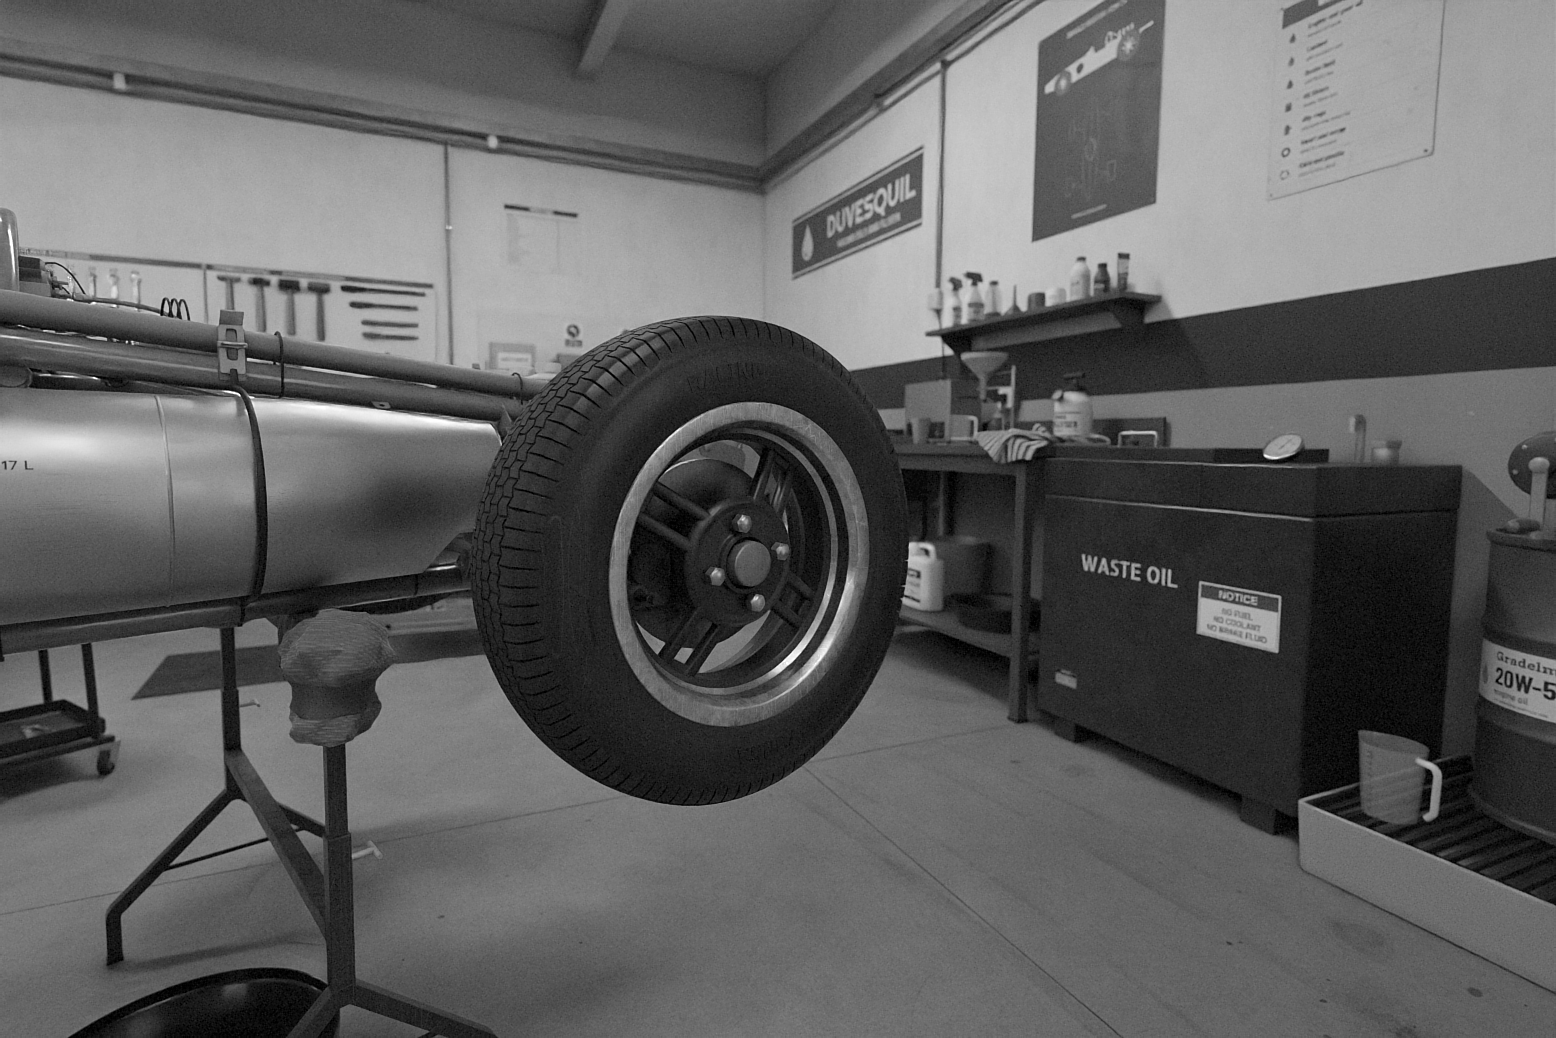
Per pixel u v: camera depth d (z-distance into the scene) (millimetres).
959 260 3674
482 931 1435
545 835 1783
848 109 4389
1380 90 2075
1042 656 2434
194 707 2617
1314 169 2228
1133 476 2109
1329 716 1765
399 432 947
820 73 4857
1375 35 2083
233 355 886
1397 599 1845
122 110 4121
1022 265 3297
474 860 1676
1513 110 1832
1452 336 1947
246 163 4360
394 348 4703
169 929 1439
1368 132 2102
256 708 2610
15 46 3861
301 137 4458
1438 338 1973
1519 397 1833
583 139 5011
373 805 1925
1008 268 3375
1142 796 2005
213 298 4315
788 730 921
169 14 4174
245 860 1673
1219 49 2482
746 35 4987
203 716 2533
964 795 2001
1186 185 2596
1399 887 1495
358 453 890
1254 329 2399
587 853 1707
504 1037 1182
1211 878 1630
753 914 1491
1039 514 3243
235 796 1449
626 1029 1199
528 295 5032
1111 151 2864
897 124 4110
